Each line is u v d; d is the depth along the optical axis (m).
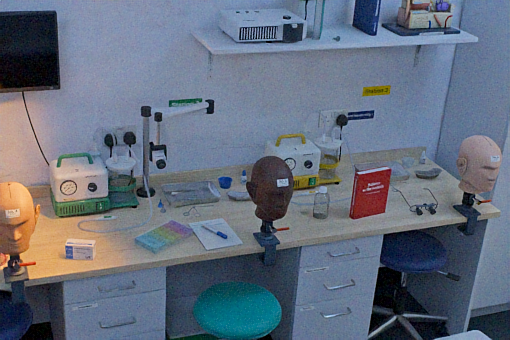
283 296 3.249
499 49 3.312
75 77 3.010
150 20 3.022
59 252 2.762
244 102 3.331
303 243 2.964
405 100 3.641
